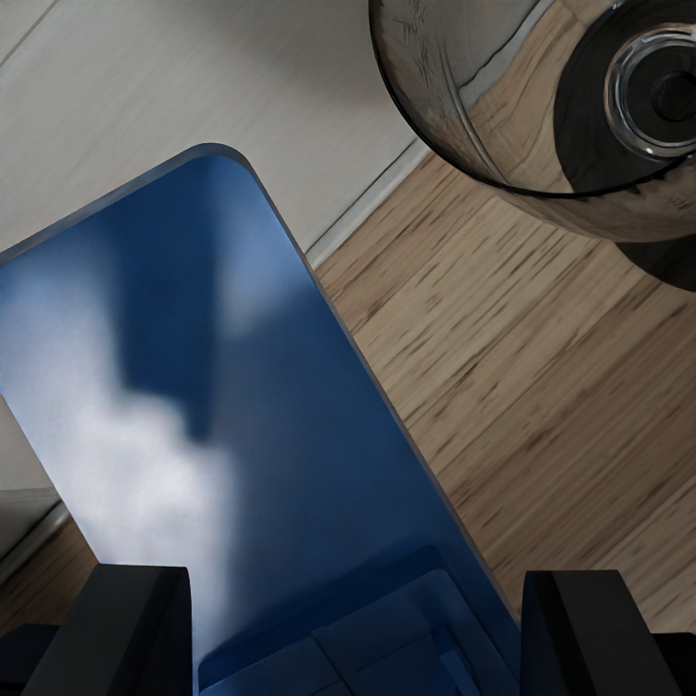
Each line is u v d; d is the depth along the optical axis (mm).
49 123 243
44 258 133
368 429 136
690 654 87
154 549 136
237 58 268
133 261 134
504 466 322
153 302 134
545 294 327
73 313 134
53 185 258
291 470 136
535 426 320
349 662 134
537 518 315
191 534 136
